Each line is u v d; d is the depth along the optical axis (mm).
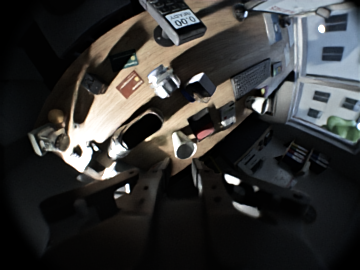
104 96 207
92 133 227
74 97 159
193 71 291
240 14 206
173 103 315
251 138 1525
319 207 423
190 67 281
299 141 1079
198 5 177
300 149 973
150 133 264
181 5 101
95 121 220
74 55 172
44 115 113
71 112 168
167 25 111
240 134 1730
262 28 294
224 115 420
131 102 254
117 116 250
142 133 293
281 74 548
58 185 366
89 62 146
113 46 159
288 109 1053
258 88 476
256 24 273
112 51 165
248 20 252
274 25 304
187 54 256
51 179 326
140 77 233
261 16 255
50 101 116
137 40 180
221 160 2008
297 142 1128
